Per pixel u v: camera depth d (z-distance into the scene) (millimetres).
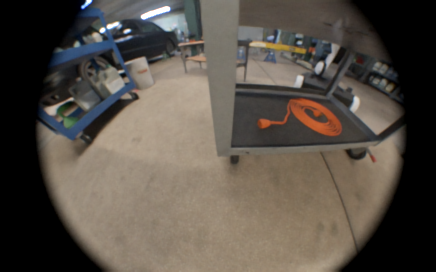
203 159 444
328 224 218
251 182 366
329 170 359
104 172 373
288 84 1057
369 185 263
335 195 280
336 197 273
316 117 425
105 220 233
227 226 265
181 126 596
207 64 117
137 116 697
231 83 137
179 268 174
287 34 5777
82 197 268
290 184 344
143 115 700
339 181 314
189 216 286
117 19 3801
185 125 601
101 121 689
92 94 599
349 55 363
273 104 502
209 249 217
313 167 380
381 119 607
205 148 485
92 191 298
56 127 277
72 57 297
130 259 167
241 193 340
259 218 275
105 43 465
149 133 563
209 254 207
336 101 513
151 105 798
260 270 168
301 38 5077
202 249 217
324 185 317
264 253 200
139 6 3387
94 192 297
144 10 3855
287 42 6217
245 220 275
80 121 413
